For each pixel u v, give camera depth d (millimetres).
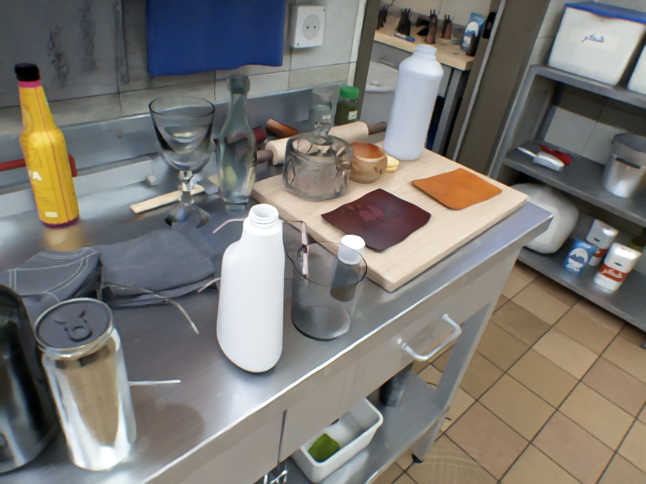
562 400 1679
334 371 581
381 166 868
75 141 825
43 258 639
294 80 1120
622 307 1995
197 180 848
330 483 1061
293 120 1155
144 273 606
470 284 824
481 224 822
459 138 2161
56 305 366
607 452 1527
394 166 942
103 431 392
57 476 417
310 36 1048
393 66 2350
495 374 1740
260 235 433
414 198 869
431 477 1386
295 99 1126
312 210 792
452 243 762
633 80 1740
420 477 1382
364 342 600
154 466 435
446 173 969
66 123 818
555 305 2113
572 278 2125
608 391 1738
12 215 718
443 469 1411
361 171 862
